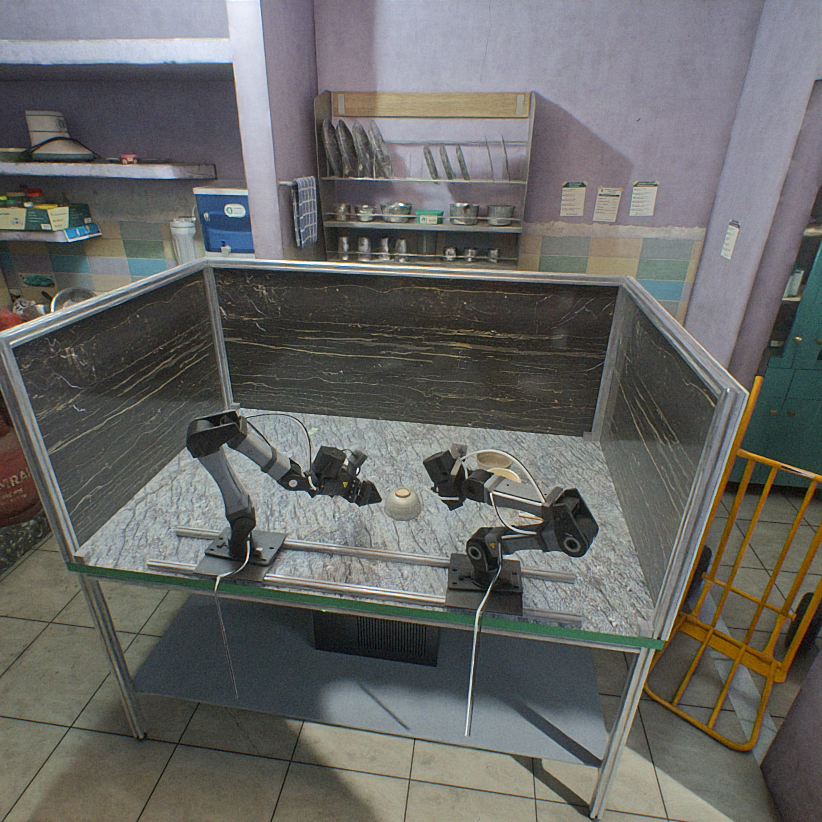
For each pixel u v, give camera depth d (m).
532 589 1.380
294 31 2.126
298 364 2.163
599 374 1.986
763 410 2.889
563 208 2.541
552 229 2.583
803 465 2.998
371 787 1.694
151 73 2.261
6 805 1.634
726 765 1.768
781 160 1.898
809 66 1.771
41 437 1.299
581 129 2.388
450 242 2.672
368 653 1.849
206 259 1.986
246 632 1.948
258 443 1.318
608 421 1.955
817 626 2.033
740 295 2.125
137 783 1.695
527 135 2.428
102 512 1.578
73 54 2.002
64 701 1.940
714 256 2.391
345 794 1.674
